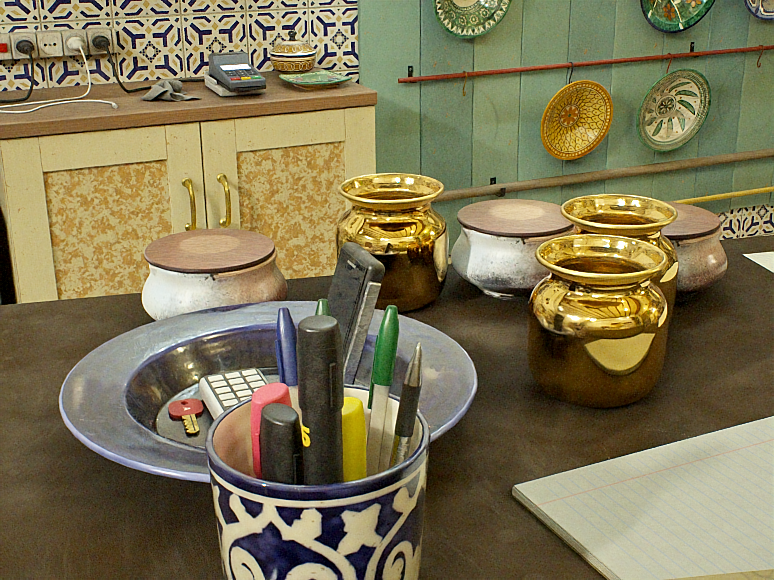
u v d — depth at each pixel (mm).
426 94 2794
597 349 776
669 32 2977
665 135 3097
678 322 962
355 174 2428
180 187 2277
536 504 674
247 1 2558
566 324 780
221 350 840
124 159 2213
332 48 2677
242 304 885
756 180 3324
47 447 762
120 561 635
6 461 745
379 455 608
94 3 2426
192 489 708
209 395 768
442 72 2793
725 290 1034
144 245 2293
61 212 2203
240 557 539
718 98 3171
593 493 686
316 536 517
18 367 887
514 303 1008
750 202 3342
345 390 606
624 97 3040
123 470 732
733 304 1001
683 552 626
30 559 638
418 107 2797
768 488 690
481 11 2751
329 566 524
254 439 557
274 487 509
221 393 766
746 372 866
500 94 2880
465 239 1012
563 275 781
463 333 943
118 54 2479
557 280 797
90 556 640
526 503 682
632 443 760
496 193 2926
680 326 954
